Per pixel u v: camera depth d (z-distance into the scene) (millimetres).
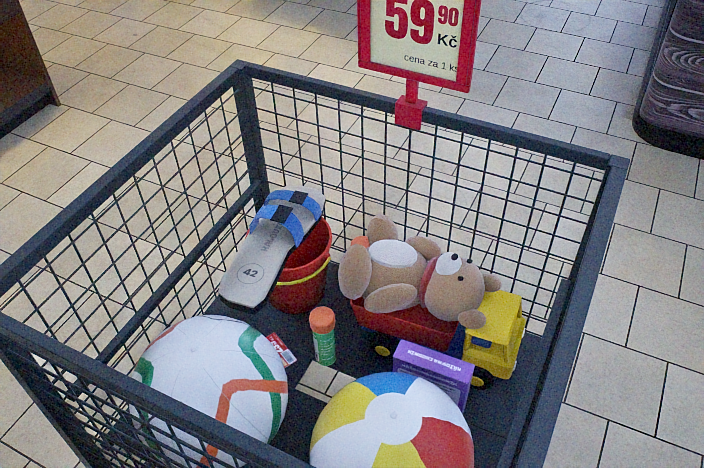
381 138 2165
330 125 2226
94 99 2388
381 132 2189
